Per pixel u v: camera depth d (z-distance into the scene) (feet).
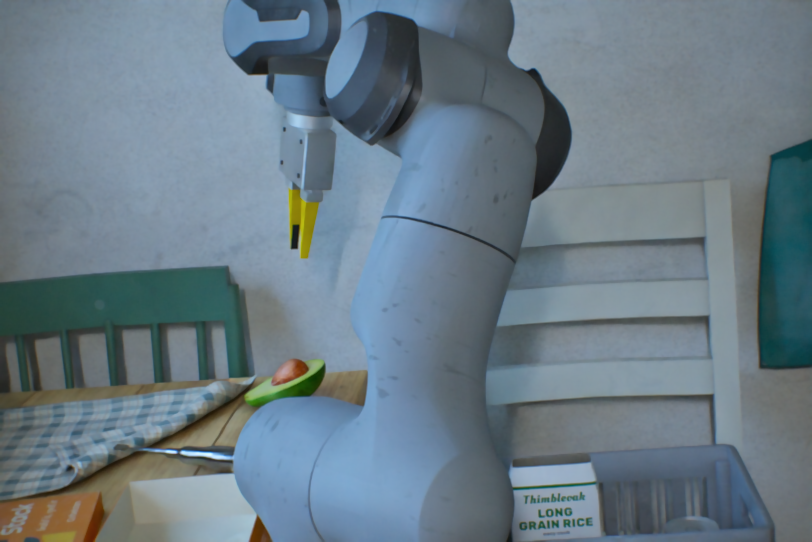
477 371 3.218
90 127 6.358
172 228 6.442
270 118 6.277
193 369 6.603
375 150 6.272
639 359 6.126
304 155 5.112
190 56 6.239
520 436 6.545
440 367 3.140
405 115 3.447
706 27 6.017
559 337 6.411
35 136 6.390
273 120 6.278
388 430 3.059
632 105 6.125
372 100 3.440
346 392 5.668
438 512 2.930
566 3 6.043
